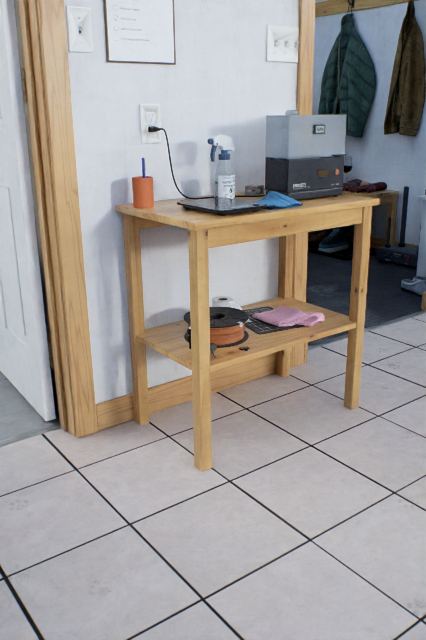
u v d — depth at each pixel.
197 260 1.568
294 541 1.472
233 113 2.020
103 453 1.868
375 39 4.188
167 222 1.615
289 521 1.545
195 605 1.281
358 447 1.882
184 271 2.062
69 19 1.624
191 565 1.398
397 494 1.648
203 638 1.199
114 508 1.607
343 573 1.365
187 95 1.901
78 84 1.689
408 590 1.312
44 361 1.979
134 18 1.728
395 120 4.118
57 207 1.725
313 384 2.326
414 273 3.886
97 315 1.906
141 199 1.752
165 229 1.976
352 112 4.272
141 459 1.833
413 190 4.192
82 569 1.388
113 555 1.432
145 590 1.324
